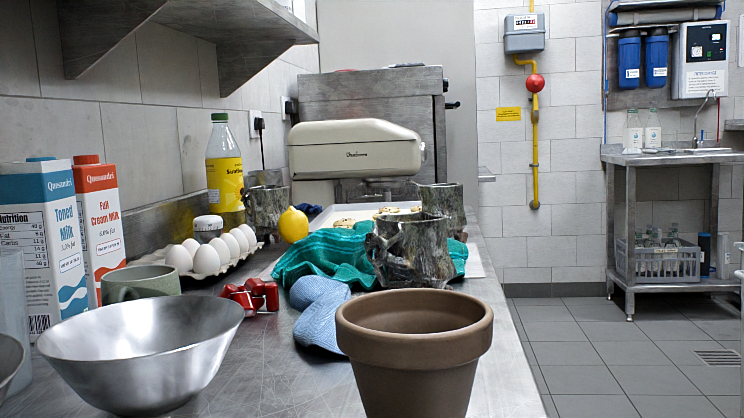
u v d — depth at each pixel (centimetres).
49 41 89.5
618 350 283.6
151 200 119.1
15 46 82.2
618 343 292.3
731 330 301.6
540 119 357.9
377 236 72.5
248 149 179.8
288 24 131.7
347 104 225.9
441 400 39.3
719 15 328.5
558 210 364.3
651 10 333.3
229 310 56.6
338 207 164.5
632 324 317.6
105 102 103.9
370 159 185.6
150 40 120.9
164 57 126.8
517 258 371.6
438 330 46.7
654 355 275.5
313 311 67.1
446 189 107.7
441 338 37.2
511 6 350.7
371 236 72.5
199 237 122.4
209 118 150.4
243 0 105.7
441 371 38.4
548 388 247.5
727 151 311.0
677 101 345.8
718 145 345.0
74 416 50.0
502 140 362.4
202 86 146.6
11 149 80.8
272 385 54.1
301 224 117.1
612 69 347.7
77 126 95.7
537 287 372.4
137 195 113.7
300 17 251.3
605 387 245.7
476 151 286.6
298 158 188.4
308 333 62.1
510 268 373.1
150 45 120.8
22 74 83.4
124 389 45.2
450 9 278.6
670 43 341.8
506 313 70.9
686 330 304.8
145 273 70.1
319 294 71.3
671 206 355.7
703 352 275.8
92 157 78.2
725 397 231.8
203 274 91.1
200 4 107.1
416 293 47.7
